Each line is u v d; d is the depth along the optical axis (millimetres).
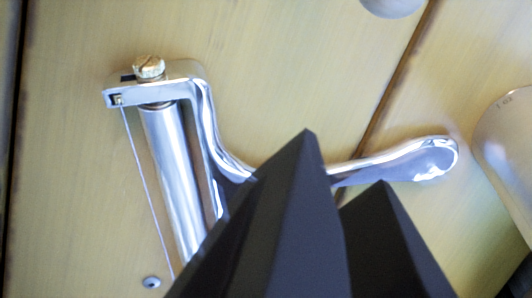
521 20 235
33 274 254
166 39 202
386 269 63
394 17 94
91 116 213
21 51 208
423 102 249
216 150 221
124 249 258
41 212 234
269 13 205
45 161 220
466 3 223
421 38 229
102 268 262
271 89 226
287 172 57
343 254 51
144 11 193
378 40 224
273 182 58
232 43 209
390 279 62
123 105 197
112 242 254
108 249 256
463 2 223
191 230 241
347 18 215
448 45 234
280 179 57
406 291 60
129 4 190
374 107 245
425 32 228
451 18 226
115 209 243
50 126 211
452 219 304
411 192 283
